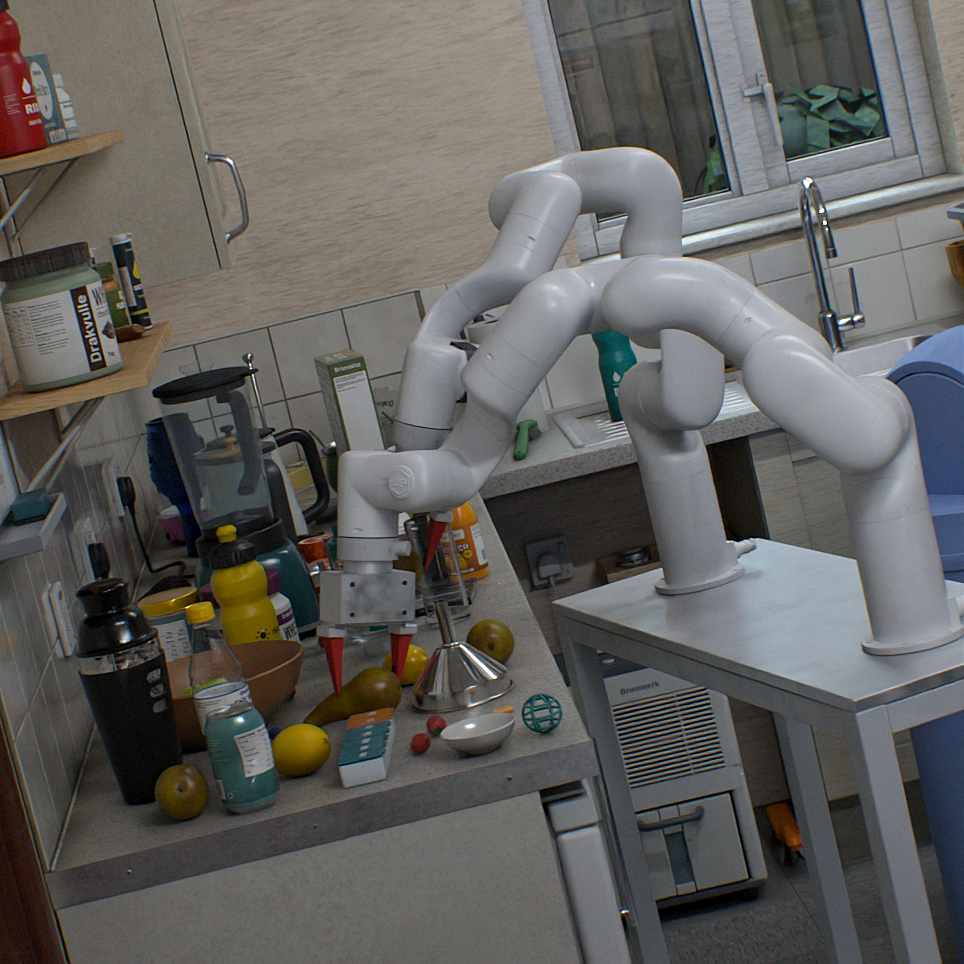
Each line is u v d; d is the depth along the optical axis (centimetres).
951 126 561.9
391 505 331.4
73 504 409.1
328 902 305.7
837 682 312.6
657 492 376.0
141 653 319.9
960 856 441.2
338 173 552.2
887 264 562.1
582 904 310.3
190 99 427.9
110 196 429.0
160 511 509.3
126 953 304.8
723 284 316.6
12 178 427.5
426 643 373.7
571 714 318.0
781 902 515.3
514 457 510.5
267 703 339.5
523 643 359.9
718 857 516.0
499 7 549.7
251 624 361.2
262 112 549.3
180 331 554.5
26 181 427.7
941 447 434.3
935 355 431.6
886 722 305.4
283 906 305.3
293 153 550.9
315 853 304.7
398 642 339.7
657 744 511.8
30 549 308.2
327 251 554.3
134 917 304.3
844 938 407.0
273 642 355.1
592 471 501.8
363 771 308.5
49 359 354.0
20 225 428.6
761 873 517.1
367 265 555.3
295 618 394.3
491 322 538.9
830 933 406.8
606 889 310.4
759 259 560.0
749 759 576.2
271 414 557.4
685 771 516.1
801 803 403.5
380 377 558.1
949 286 563.7
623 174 366.3
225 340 554.5
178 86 427.4
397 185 553.4
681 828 515.0
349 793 306.5
